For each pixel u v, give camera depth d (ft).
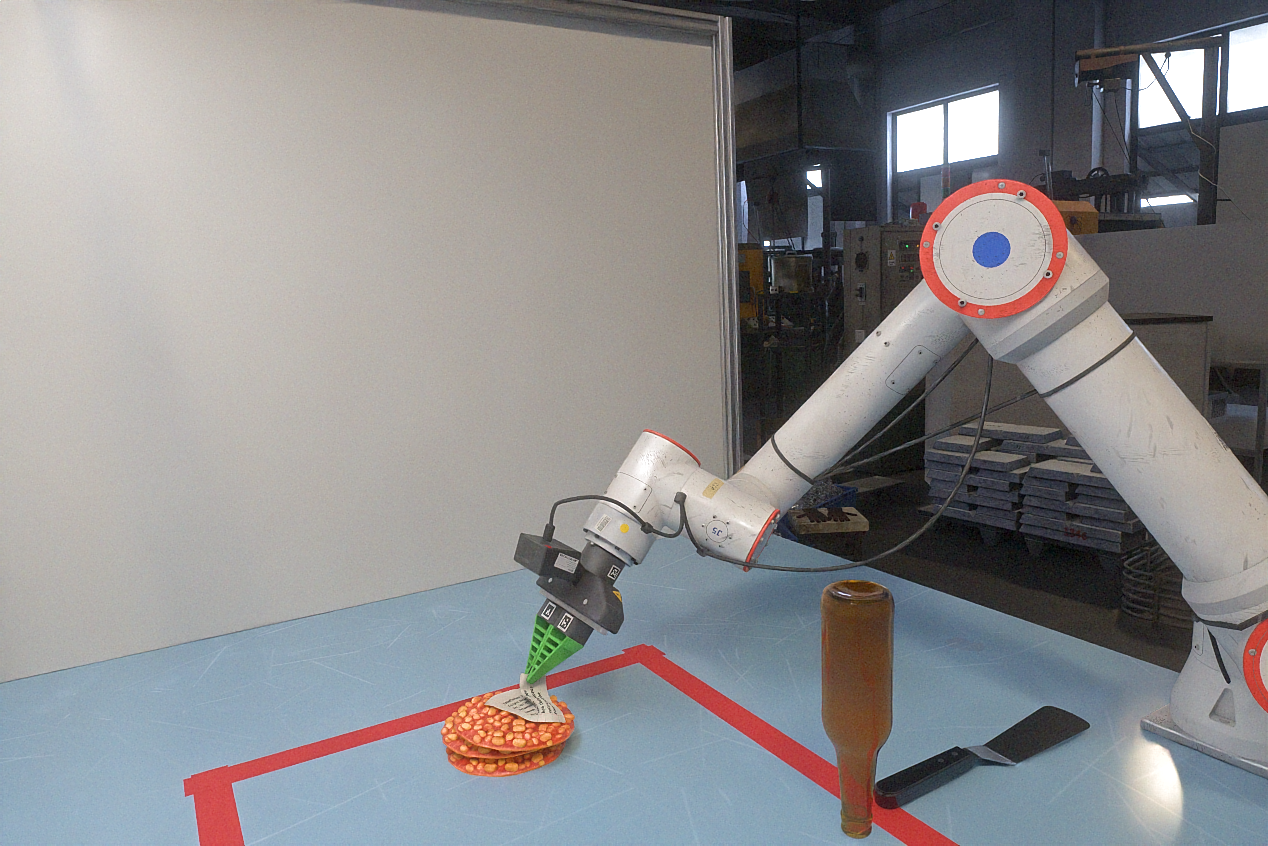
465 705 3.011
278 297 4.049
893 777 2.559
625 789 2.670
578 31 4.691
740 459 5.486
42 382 3.597
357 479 4.337
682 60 5.054
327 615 4.288
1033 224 2.247
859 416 3.068
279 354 4.079
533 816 2.551
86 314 3.654
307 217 4.076
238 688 3.500
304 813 2.612
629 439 5.152
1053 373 2.345
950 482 14.065
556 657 2.986
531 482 4.846
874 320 18.404
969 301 2.346
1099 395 2.285
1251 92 30.310
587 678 3.457
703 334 5.349
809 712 3.095
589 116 4.782
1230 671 2.639
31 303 3.547
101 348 3.697
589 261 4.882
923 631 3.754
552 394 4.853
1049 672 3.304
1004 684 3.228
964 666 3.396
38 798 2.741
